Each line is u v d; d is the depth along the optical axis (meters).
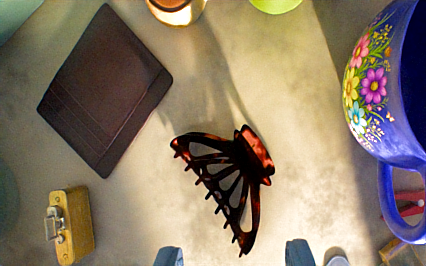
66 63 0.240
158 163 0.256
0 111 0.249
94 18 0.236
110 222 0.262
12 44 0.243
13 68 0.245
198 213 0.262
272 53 0.247
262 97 0.251
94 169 0.252
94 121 0.244
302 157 0.258
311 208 0.263
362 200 0.263
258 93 0.250
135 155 0.255
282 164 0.258
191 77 0.248
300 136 0.255
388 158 0.183
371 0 0.243
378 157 0.196
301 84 0.250
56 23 0.241
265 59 0.247
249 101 0.251
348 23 0.245
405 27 0.130
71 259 0.234
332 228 0.266
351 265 0.270
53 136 0.252
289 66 0.248
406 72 0.247
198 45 0.245
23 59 0.244
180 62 0.246
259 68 0.248
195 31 0.244
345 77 0.204
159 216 0.262
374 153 0.195
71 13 0.240
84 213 0.250
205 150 0.256
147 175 0.257
